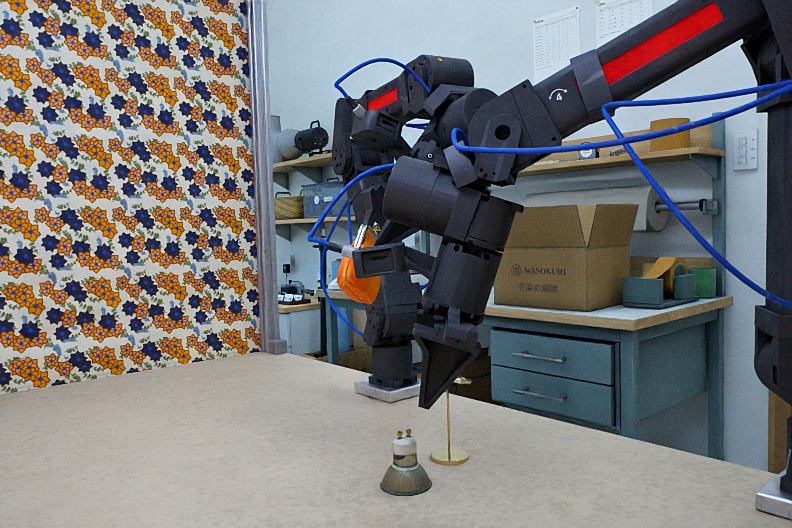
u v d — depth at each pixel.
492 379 1.912
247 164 1.281
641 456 0.657
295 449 0.713
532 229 1.778
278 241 4.039
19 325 1.019
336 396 0.936
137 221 1.140
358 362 2.972
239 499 0.582
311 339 3.023
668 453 0.663
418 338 0.543
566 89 0.522
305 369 1.125
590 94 0.513
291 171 3.816
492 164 0.530
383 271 0.563
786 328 0.490
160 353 1.173
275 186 4.025
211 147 1.229
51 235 1.047
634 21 2.146
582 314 1.653
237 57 1.260
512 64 2.552
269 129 1.279
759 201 1.887
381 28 3.150
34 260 1.032
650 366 1.718
